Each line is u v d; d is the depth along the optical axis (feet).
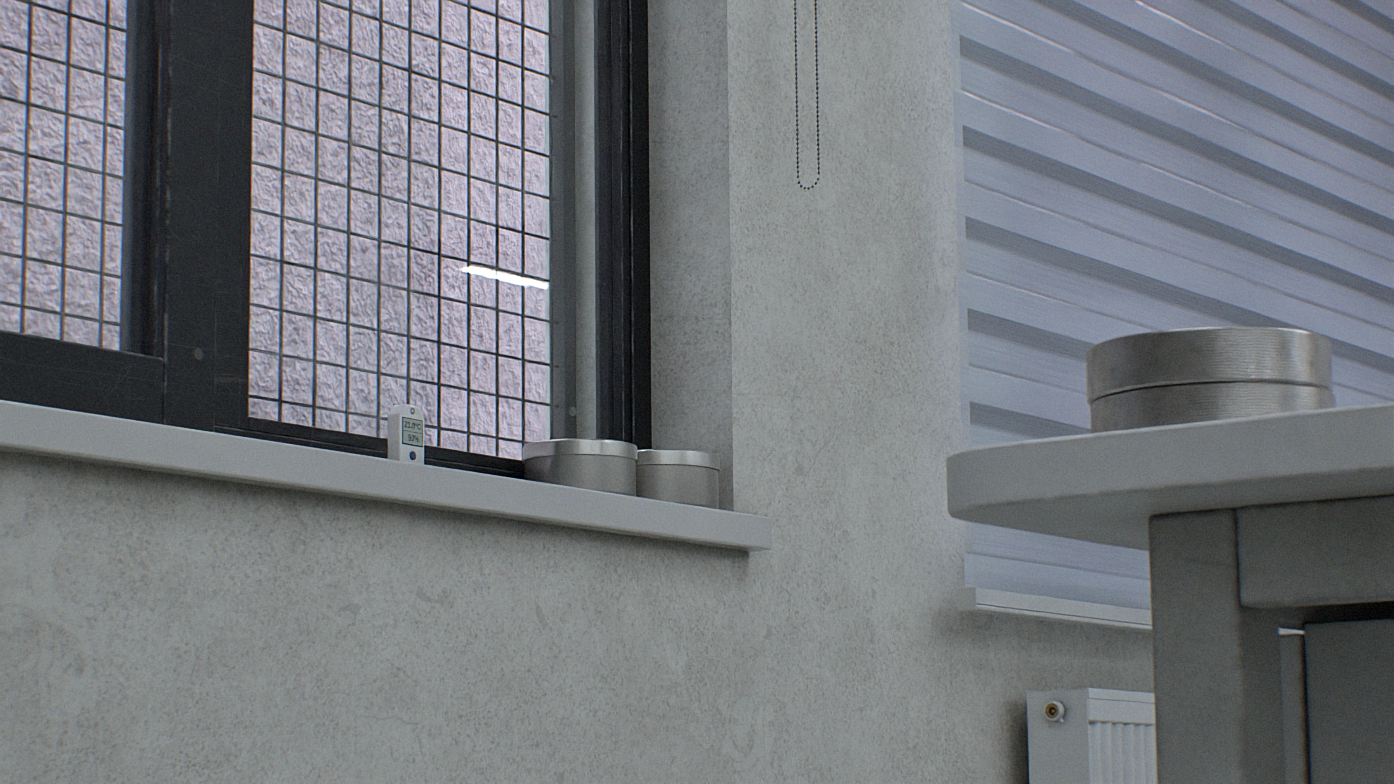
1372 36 17.860
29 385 9.239
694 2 12.186
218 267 10.068
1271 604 3.770
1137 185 15.931
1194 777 3.798
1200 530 3.836
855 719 12.322
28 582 8.700
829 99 12.659
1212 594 3.815
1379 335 17.593
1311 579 3.735
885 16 13.120
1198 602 3.825
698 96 12.112
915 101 13.260
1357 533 3.705
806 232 12.399
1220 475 3.576
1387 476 3.512
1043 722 13.267
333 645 9.751
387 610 9.988
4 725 8.569
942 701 12.914
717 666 11.542
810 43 12.580
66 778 8.742
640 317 12.053
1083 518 3.923
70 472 8.879
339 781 9.707
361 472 9.788
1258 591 3.776
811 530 12.195
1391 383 17.534
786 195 12.301
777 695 11.864
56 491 8.826
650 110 12.256
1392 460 3.446
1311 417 3.514
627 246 12.051
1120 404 3.813
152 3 9.980
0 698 8.567
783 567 11.995
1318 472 3.501
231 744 9.317
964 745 13.030
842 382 12.510
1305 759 4.084
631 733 11.040
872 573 12.550
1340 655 4.071
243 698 9.382
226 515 9.404
